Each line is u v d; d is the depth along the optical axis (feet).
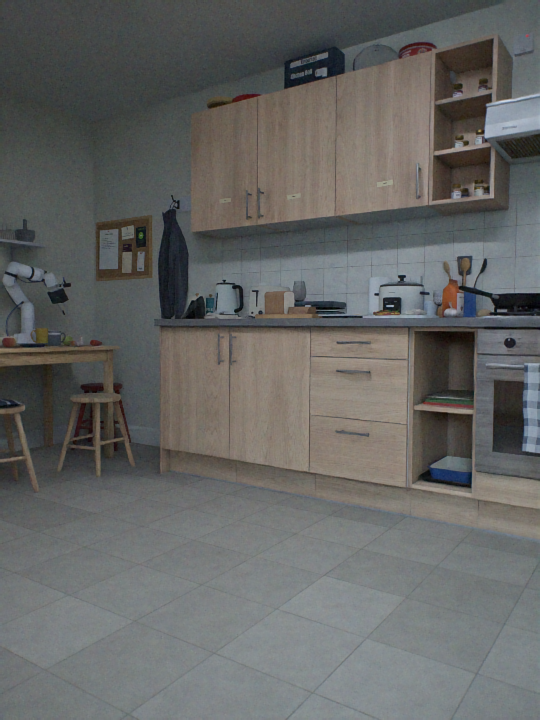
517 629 5.557
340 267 11.196
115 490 10.220
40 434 13.957
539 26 9.143
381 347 8.771
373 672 4.846
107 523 8.494
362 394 8.974
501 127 8.003
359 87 9.776
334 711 4.349
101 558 7.205
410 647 5.231
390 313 8.770
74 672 4.820
